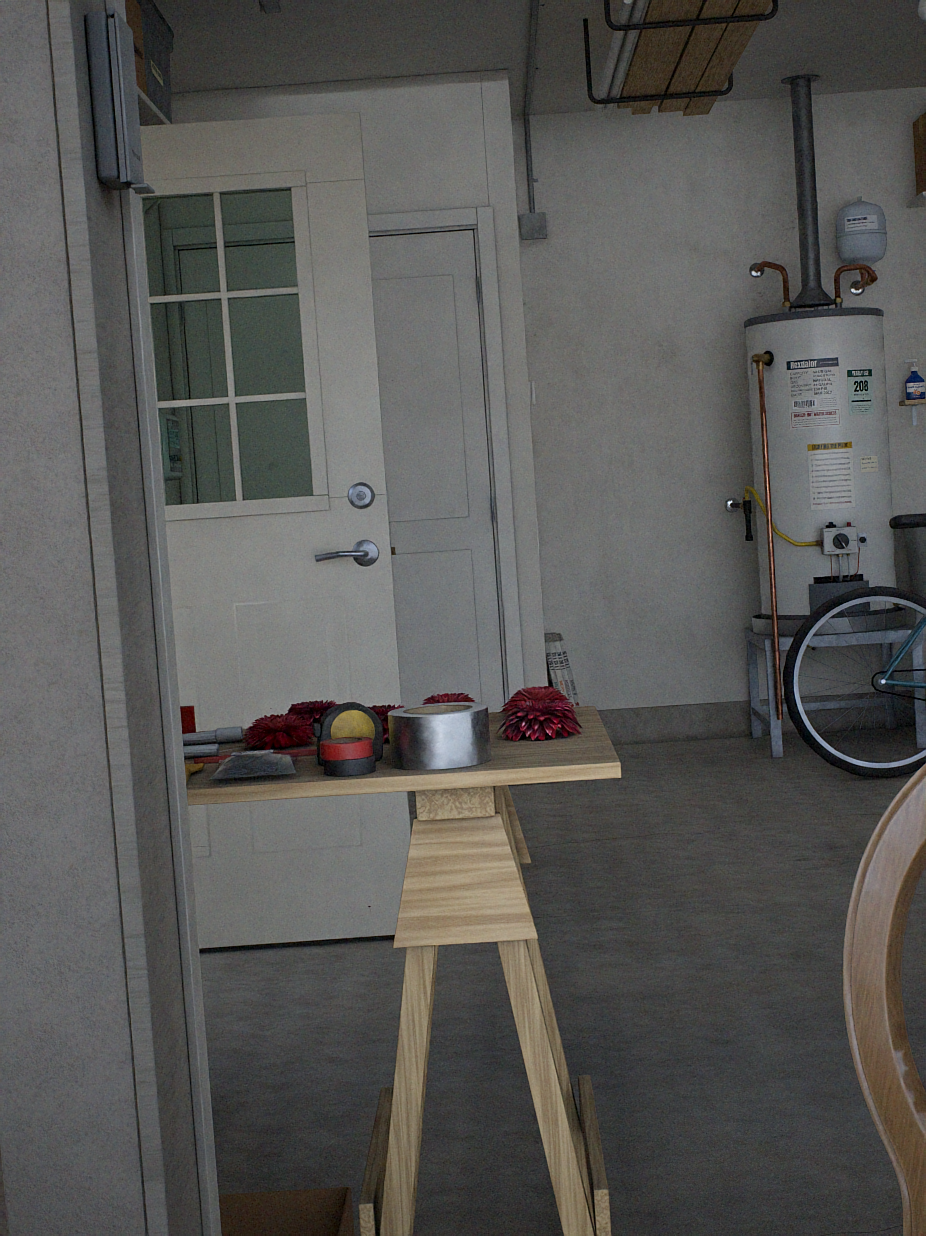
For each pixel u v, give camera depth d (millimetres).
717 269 7789
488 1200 2944
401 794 4683
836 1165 2993
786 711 7851
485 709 2215
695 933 4571
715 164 7759
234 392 4613
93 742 1702
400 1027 2233
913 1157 1543
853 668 7897
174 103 6891
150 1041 1715
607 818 6212
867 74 7397
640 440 7844
